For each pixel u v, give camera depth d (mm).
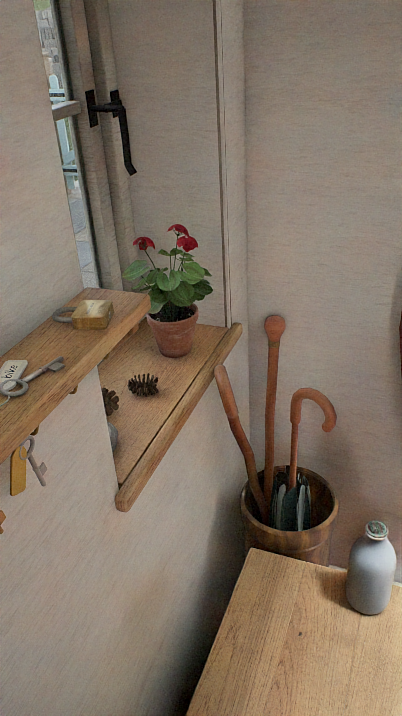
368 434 1440
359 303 1273
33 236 598
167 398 1054
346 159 1131
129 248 1211
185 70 1023
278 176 1195
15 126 549
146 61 1039
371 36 1012
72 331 605
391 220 1159
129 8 1003
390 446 1435
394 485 1493
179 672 1300
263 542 1388
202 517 1292
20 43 539
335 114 1097
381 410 1391
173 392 1069
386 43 1009
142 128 1106
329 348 1356
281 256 1283
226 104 1061
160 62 1031
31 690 723
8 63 528
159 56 1027
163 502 1055
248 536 1457
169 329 1114
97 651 885
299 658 1138
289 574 1302
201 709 1067
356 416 1426
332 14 1016
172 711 1293
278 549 1377
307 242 1245
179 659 1285
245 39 1086
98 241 1164
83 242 4481
